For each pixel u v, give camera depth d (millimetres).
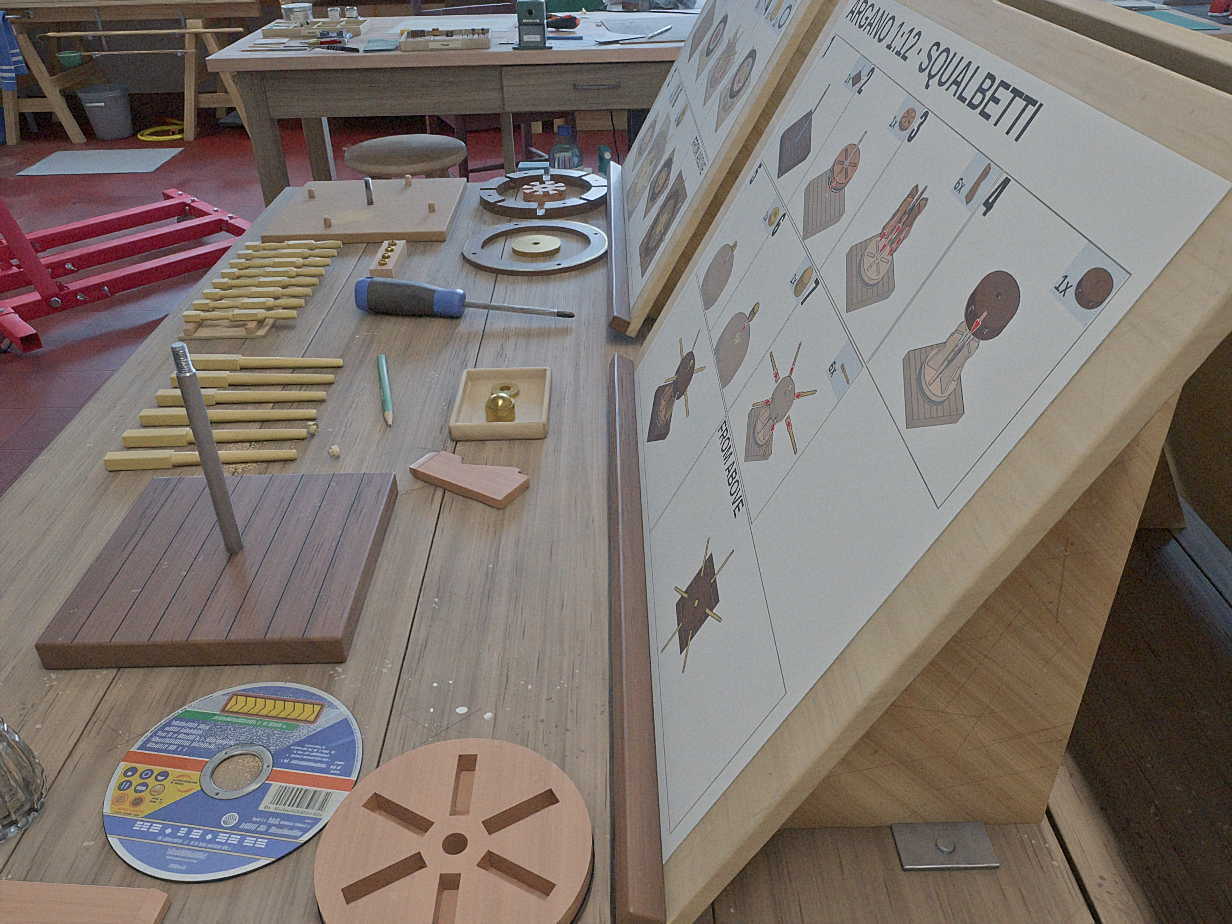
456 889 396
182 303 937
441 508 638
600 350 831
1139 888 398
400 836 405
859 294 424
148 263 2931
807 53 765
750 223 615
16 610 560
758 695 368
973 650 371
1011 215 335
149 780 453
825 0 745
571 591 564
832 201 498
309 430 717
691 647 443
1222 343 430
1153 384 247
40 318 2927
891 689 302
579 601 556
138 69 5066
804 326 467
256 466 685
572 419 732
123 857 418
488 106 2285
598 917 392
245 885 408
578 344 841
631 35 2258
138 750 468
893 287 397
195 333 868
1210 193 251
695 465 533
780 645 367
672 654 460
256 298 894
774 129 650
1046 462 270
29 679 513
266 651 512
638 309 818
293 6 2551
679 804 393
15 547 611
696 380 591
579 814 413
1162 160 274
